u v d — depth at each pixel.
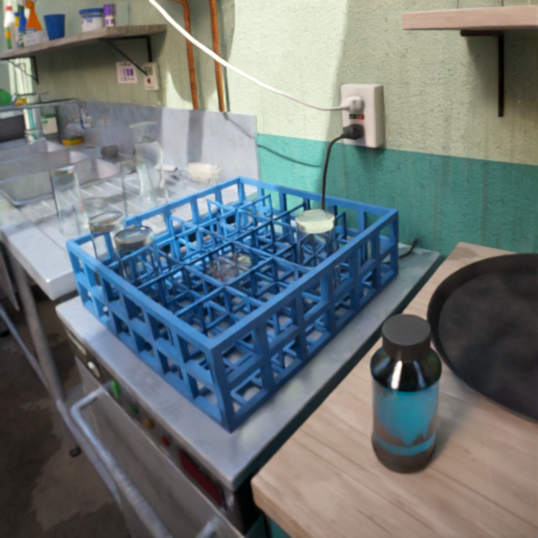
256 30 0.977
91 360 0.557
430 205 0.790
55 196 1.068
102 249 0.759
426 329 0.316
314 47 0.885
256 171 1.050
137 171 1.272
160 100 1.295
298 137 0.962
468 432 0.359
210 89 1.124
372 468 0.331
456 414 0.382
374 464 0.334
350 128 0.777
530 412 0.368
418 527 0.280
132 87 1.397
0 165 1.421
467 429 0.362
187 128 1.201
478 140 0.711
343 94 0.814
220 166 1.138
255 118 1.030
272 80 0.977
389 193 0.841
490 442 0.345
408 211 0.822
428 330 0.314
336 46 0.851
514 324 0.507
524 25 0.415
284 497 0.308
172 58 1.210
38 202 1.022
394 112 0.801
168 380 0.458
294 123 0.961
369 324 0.573
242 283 0.667
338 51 0.850
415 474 0.322
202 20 1.092
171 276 0.598
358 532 0.279
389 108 0.806
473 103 0.704
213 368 0.374
